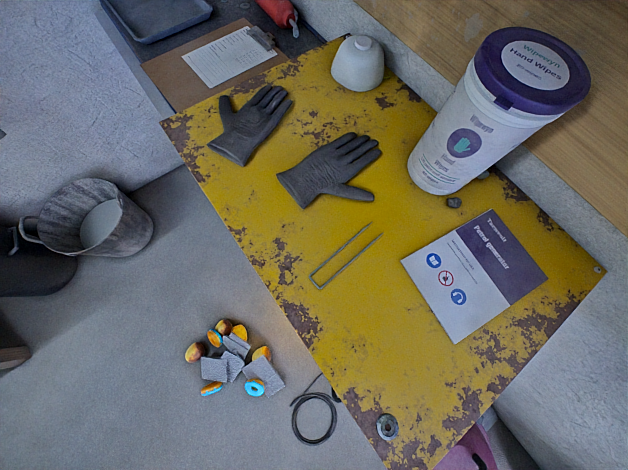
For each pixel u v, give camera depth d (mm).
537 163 374
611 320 416
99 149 1084
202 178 400
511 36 248
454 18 327
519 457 1044
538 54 240
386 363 321
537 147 334
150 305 1190
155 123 1149
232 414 1057
